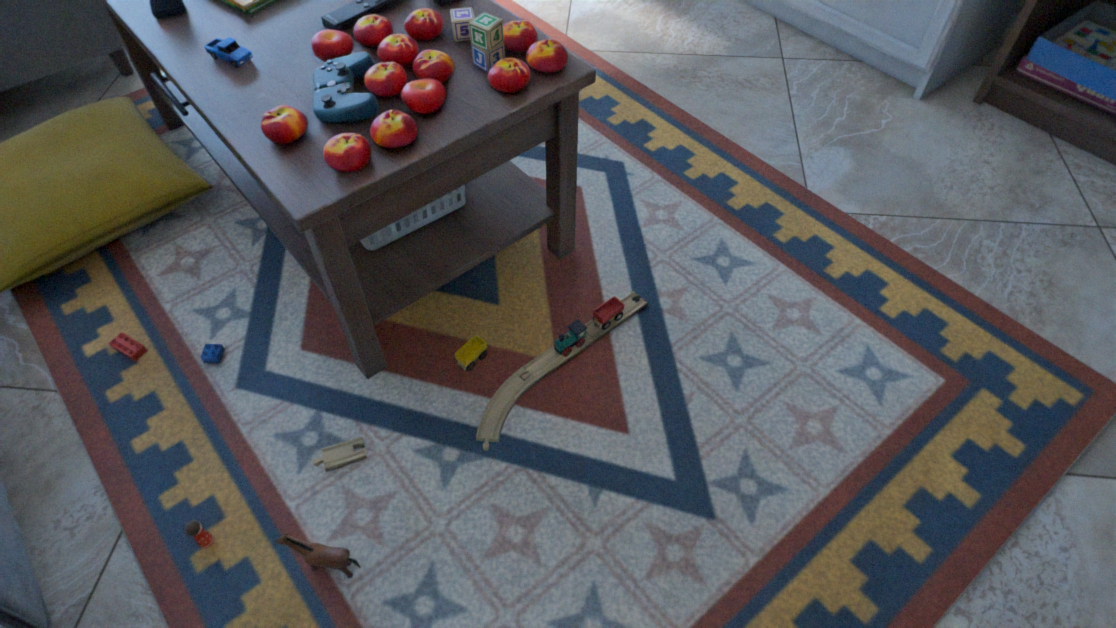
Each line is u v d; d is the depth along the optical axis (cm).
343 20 129.0
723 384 135.0
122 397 135.5
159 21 133.2
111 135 163.7
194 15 134.3
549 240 154.2
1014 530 117.0
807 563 114.1
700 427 129.4
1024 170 171.1
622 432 129.1
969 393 132.9
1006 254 154.7
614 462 125.5
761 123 184.0
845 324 143.2
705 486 122.4
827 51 203.5
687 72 198.5
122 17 134.2
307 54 125.8
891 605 110.0
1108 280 149.8
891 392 133.3
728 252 155.8
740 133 181.7
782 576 112.9
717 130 182.6
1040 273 151.3
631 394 134.0
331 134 111.9
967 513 118.8
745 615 109.4
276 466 126.1
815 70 197.9
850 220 161.2
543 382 135.9
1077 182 168.2
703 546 116.1
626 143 179.2
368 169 106.6
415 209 118.5
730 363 137.9
